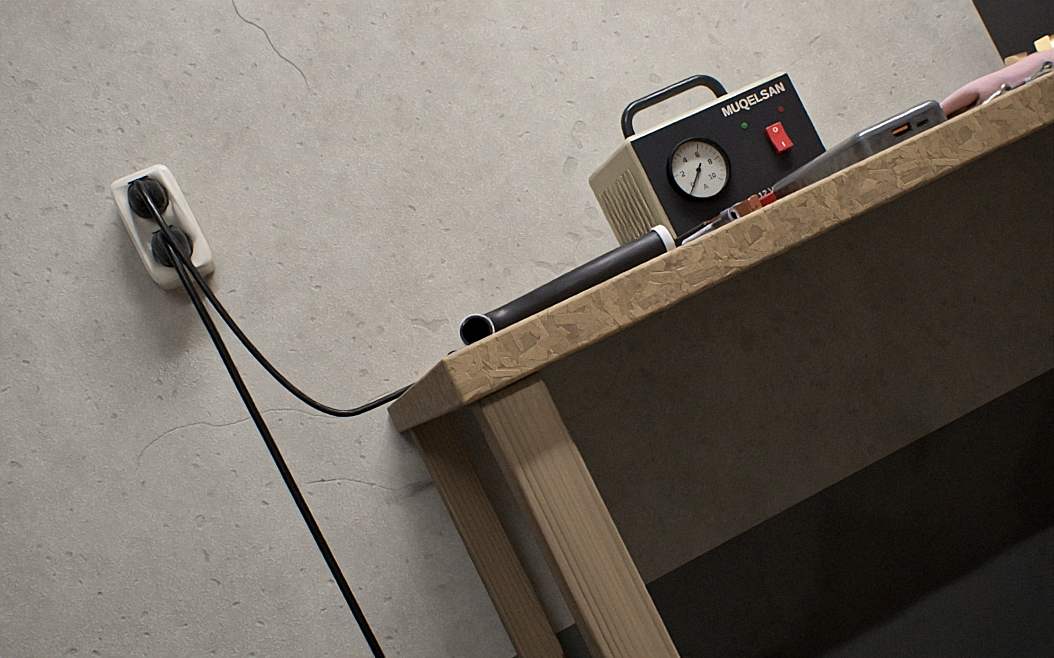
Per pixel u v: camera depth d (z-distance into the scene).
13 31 1.156
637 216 1.071
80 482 1.114
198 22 1.190
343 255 1.187
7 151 1.141
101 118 1.161
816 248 1.282
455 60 1.235
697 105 1.278
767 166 1.045
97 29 1.171
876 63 1.324
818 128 1.301
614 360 1.224
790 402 1.254
